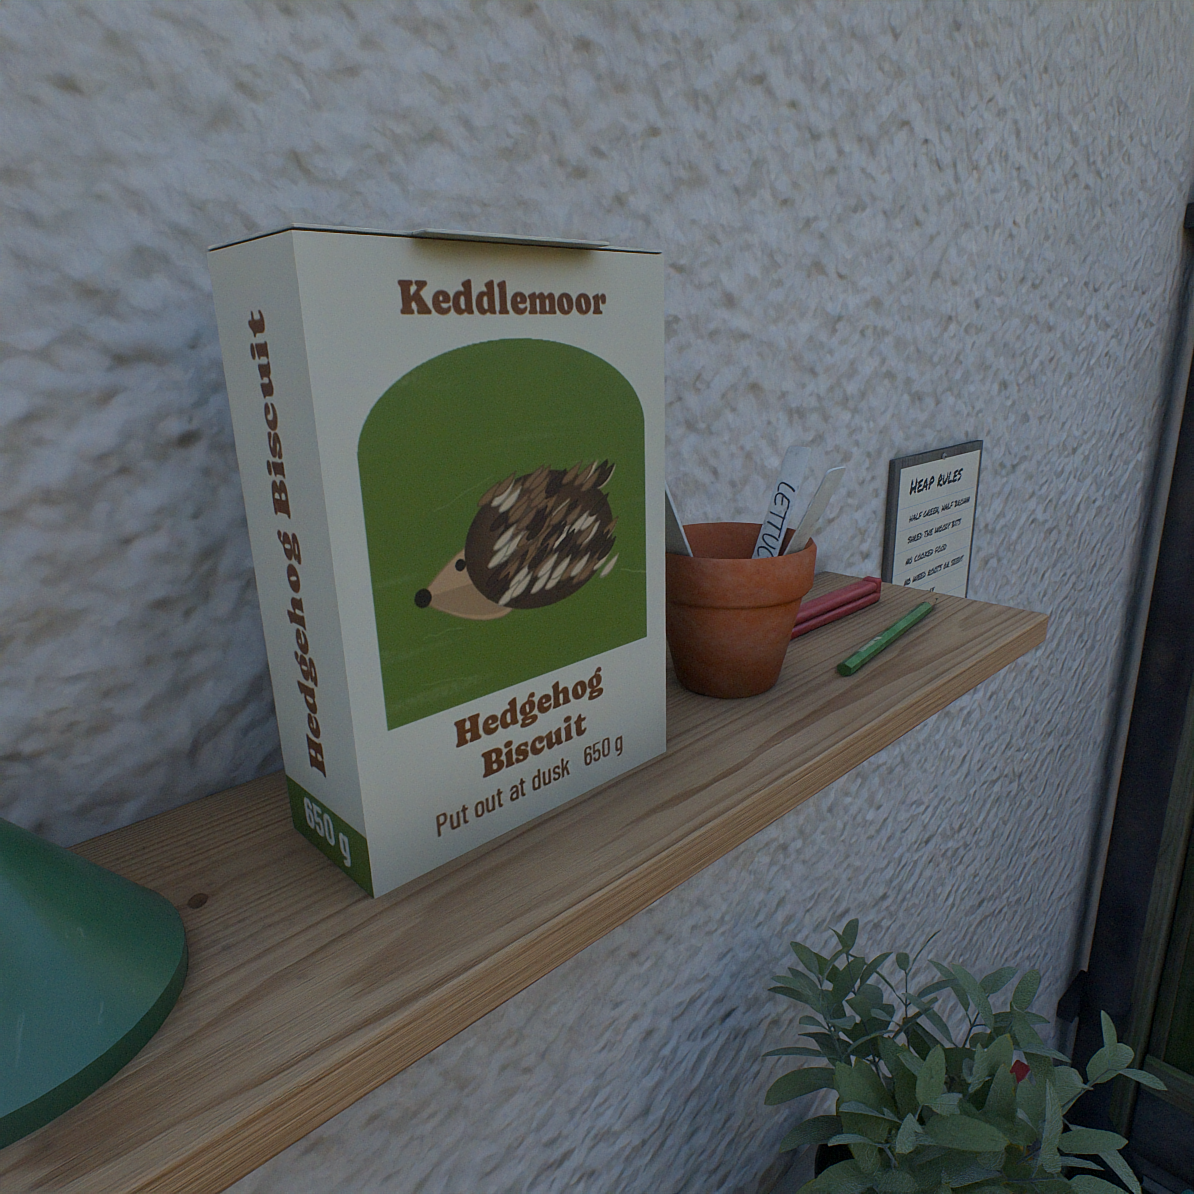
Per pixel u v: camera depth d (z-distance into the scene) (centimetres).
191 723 32.8
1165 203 101.2
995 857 104.8
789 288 53.7
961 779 91.5
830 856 73.2
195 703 32.8
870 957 83.7
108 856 29.7
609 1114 57.6
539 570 29.1
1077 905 139.4
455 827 28.7
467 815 29.0
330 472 23.2
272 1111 20.0
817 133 52.6
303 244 21.5
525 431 27.5
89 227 27.4
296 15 30.5
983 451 78.9
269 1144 20.1
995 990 59.6
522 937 25.0
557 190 39.9
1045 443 89.4
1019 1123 49.5
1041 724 107.2
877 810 78.1
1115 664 126.5
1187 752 136.6
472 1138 48.6
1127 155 89.6
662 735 35.7
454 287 24.7
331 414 22.8
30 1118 19.1
